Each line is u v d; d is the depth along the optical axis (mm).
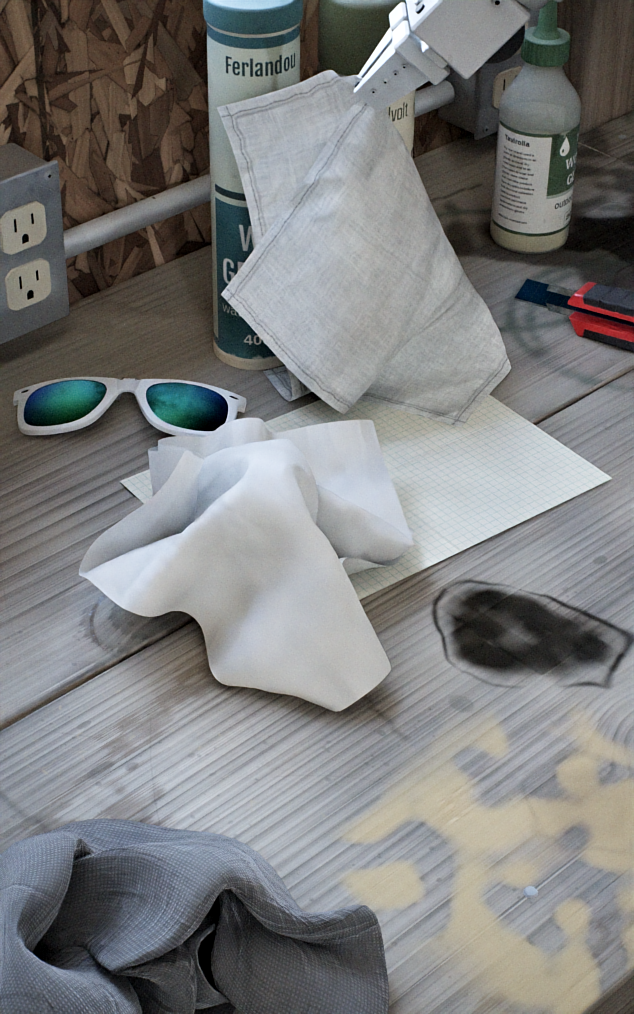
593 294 1205
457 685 946
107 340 1210
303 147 1064
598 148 1451
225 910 779
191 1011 736
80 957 761
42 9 1130
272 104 1055
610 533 1052
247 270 1101
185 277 1277
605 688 946
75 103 1181
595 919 824
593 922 822
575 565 1027
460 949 809
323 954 782
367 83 1029
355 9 1153
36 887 744
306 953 775
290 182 1074
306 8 1288
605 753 908
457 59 996
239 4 1049
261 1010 756
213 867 746
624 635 979
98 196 1229
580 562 1030
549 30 1234
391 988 791
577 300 1208
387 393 1159
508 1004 786
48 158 1185
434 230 1093
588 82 1455
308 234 1078
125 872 768
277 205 1082
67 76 1166
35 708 931
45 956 763
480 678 951
